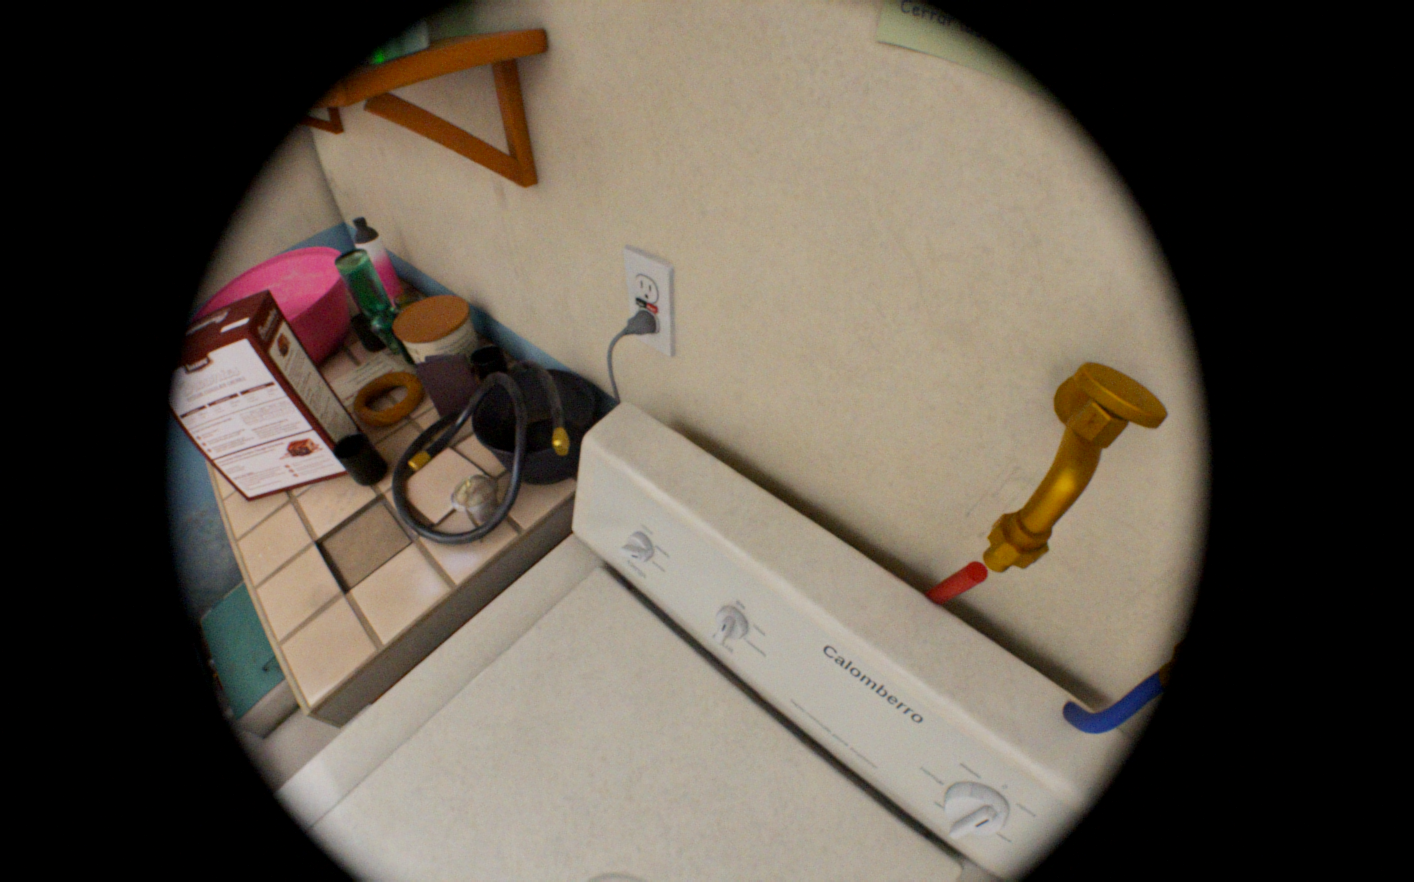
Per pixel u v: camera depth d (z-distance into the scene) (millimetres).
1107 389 206
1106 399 208
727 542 432
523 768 418
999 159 222
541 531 660
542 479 662
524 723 444
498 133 496
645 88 341
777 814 396
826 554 415
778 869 368
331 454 650
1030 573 371
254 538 613
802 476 507
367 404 771
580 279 569
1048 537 241
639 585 544
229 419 542
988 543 386
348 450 658
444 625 596
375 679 539
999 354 289
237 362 494
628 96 356
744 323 430
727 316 440
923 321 313
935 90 221
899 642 368
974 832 338
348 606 556
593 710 454
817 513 529
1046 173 210
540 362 806
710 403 542
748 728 445
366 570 599
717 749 433
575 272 567
